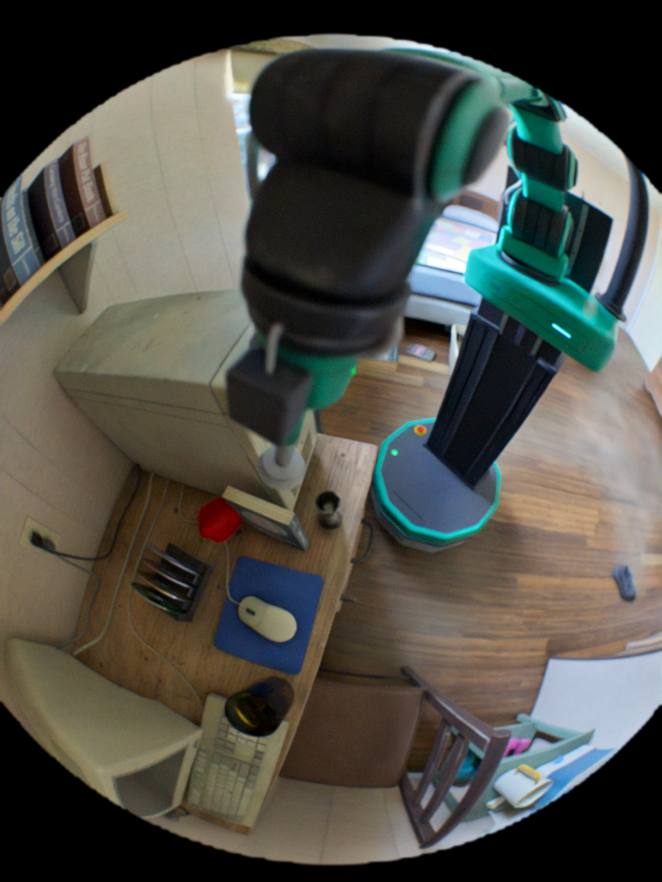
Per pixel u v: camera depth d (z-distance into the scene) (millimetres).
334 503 519
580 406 1608
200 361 278
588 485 1301
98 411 403
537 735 535
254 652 433
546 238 275
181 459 467
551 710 589
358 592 1157
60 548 422
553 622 954
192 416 322
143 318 351
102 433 539
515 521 1256
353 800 418
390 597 1136
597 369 324
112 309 398
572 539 1158
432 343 1928
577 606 962
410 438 1239
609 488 1268
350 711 560
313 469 625
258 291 88
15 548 286
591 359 320
